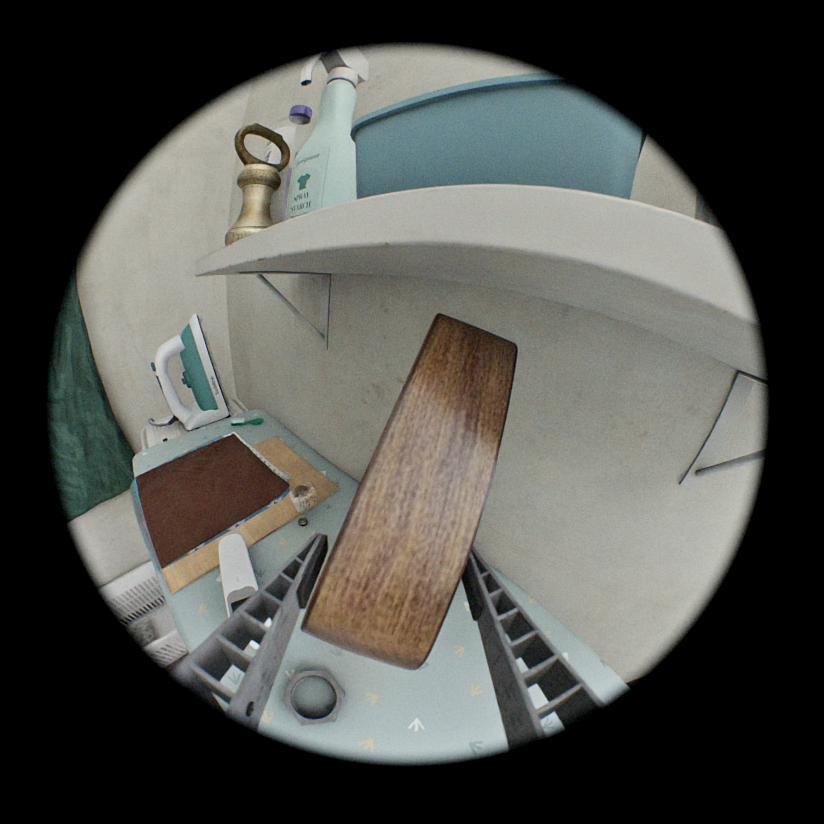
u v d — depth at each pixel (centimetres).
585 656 16.4
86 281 29.0
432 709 13.2
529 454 26.5
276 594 6.0
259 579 23.1
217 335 68.3
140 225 35.2
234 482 35.2
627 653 22.0
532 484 27.2
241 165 44.6
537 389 24.1
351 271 27.7
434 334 11.2
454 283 25.8
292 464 42.8
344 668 16.3
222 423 50.5
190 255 50.9
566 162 5.5
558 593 28.4
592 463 22.3
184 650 45.8
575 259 5.1
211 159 40.6
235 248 15.7
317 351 43.3
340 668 16.2
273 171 18.4
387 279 30.5
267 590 5.6
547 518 27.0
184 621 15.2
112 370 42.2
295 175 18.3
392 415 9.4
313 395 48.1
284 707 11.4
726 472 12.9
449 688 15.2
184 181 38.5
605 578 23.4
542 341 22.4
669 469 17.1
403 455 8.8
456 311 26.7
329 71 12.7
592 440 21.8
